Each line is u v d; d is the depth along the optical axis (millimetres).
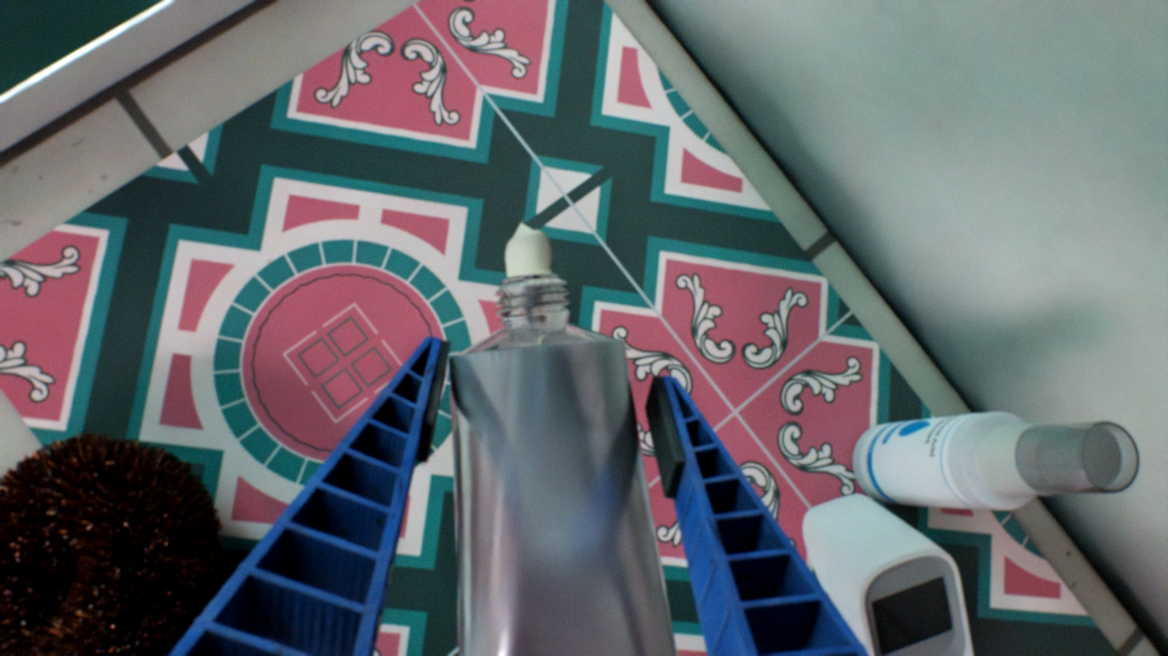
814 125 337
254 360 295
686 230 332
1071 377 306
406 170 316
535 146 327
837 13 289
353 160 313
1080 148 244
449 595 292
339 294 304
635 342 320
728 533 138
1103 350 285
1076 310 284
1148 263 249
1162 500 306
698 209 334
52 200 294
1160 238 240
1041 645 328
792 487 321
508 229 319
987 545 331
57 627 225
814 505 321
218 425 289
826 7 291
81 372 284
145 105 305
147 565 239
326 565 114
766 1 314
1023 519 338
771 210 340
